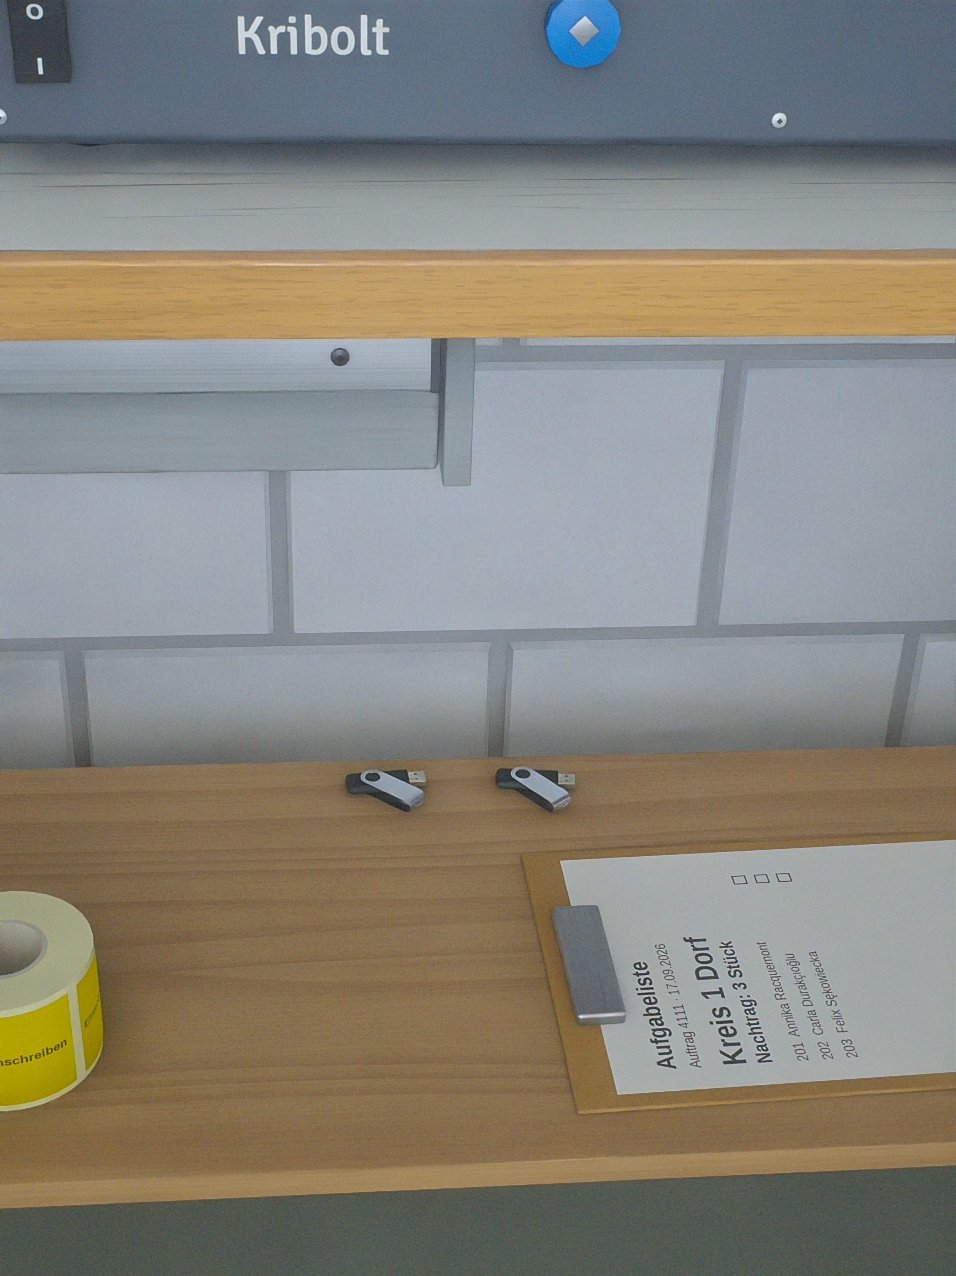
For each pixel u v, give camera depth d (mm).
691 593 1424
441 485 1357
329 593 1397
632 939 1191
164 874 1236
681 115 735
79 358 723
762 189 744
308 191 726
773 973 1169
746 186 747
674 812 1308
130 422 769
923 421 1362
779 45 724
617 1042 1115
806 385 1339
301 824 1284
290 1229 1246
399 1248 1236
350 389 738
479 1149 1046
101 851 1253
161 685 1428
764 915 1215
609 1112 1073
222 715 1447
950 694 1495
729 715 1488
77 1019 1057
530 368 1315
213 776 1326
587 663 1450
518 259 673
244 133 725
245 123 723
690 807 1313
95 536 1355
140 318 671
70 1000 1045
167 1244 1233
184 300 669
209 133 724
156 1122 1056
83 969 1049
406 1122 1061
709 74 728
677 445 1355
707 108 735
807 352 1332
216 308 672
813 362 1334
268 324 677
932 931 1207
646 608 1428
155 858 1249
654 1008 1140
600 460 1357
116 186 724
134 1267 1217
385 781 1311
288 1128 1055
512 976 1164
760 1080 1092
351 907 1214
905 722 1513
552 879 1239
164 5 697
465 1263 1227
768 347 1327
